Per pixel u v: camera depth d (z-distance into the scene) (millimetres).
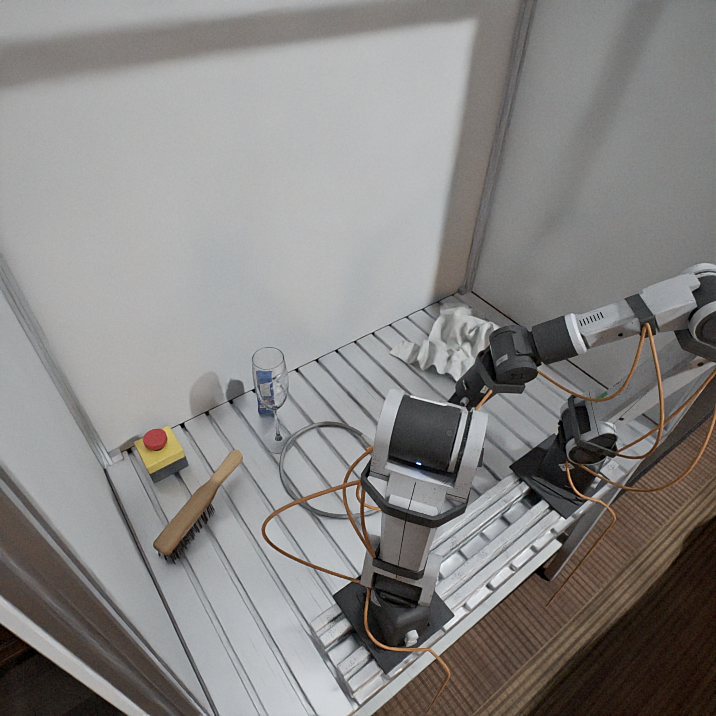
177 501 901
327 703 692
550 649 1426
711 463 1900
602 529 1695
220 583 802
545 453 948
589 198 989
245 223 841
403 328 1256
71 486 430
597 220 994
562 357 693
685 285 624
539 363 719
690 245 870
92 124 621
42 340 723
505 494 898
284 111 765
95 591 190
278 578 823
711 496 1798
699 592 1552
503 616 1487
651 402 730
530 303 1223
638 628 1472
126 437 956
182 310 866
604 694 1349
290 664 724
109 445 942
